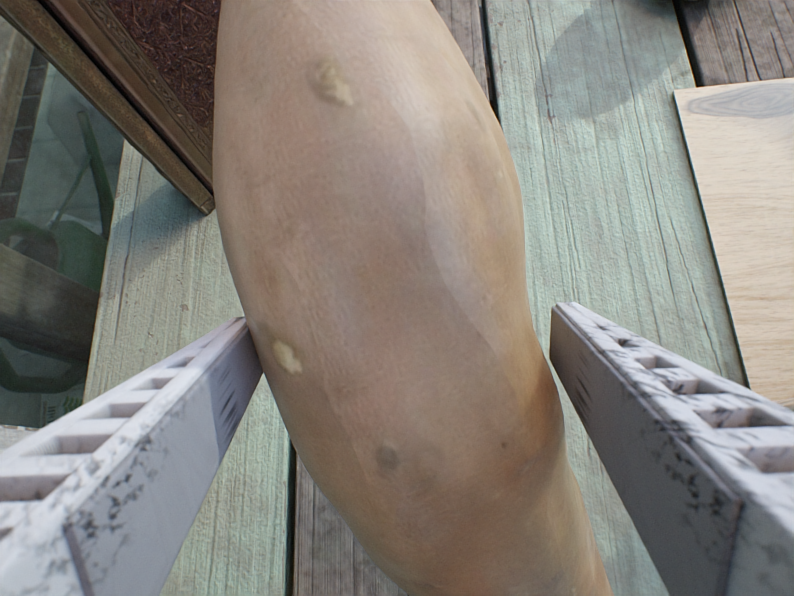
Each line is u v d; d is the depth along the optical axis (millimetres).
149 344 278
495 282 83
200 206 291
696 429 57
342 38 76
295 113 76
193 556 241
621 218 273
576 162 286
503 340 84
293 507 255
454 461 85
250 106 79
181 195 306
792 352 239
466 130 81
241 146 80
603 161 284
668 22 309
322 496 244
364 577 231
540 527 99
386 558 99
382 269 78
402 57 78
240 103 80
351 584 231
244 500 247
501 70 311
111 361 277
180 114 243
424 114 76
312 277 79
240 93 81
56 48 186
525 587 104
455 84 83
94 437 63
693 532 54
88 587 51
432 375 82
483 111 88
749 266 254
